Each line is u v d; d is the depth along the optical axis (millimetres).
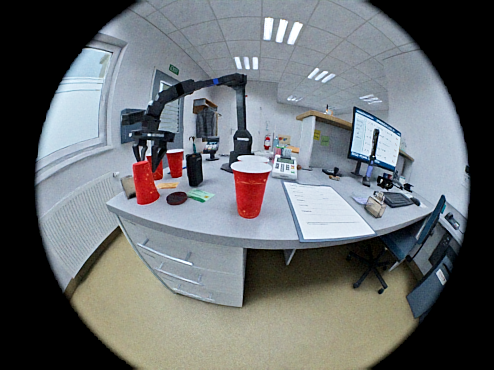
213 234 210
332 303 482
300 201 337
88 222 372
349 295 493
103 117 496
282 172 505
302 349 221
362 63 840
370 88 1437
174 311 398
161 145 257
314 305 505
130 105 763
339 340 194
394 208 298
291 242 211
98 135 511
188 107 2081
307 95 3484
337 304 461
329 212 286
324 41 778
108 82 340
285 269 817
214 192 362
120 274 434
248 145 555
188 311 432
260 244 215
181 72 1426
